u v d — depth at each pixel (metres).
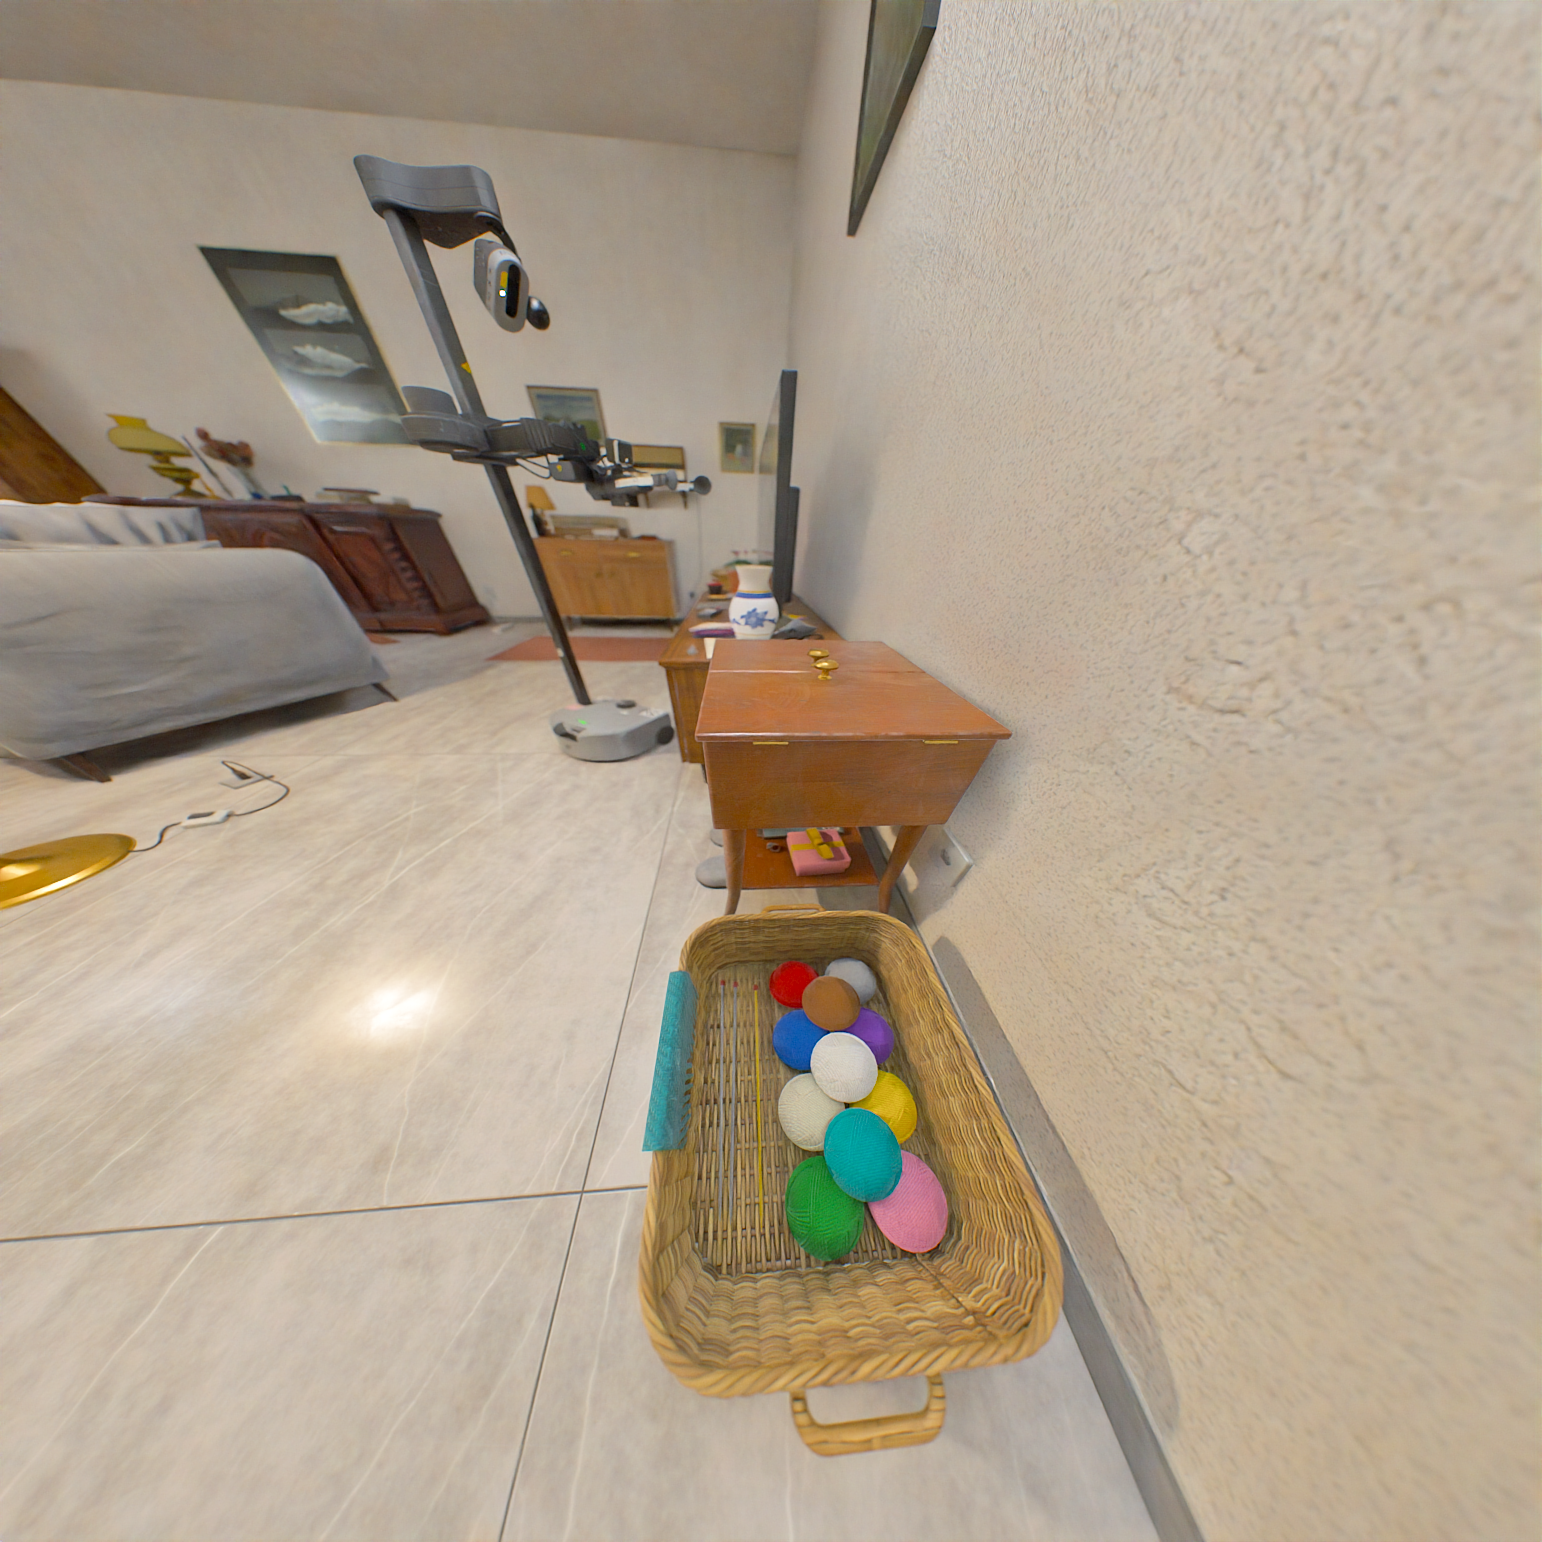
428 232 0.691
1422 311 0.179
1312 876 0.218
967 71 0.513
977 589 0.516
